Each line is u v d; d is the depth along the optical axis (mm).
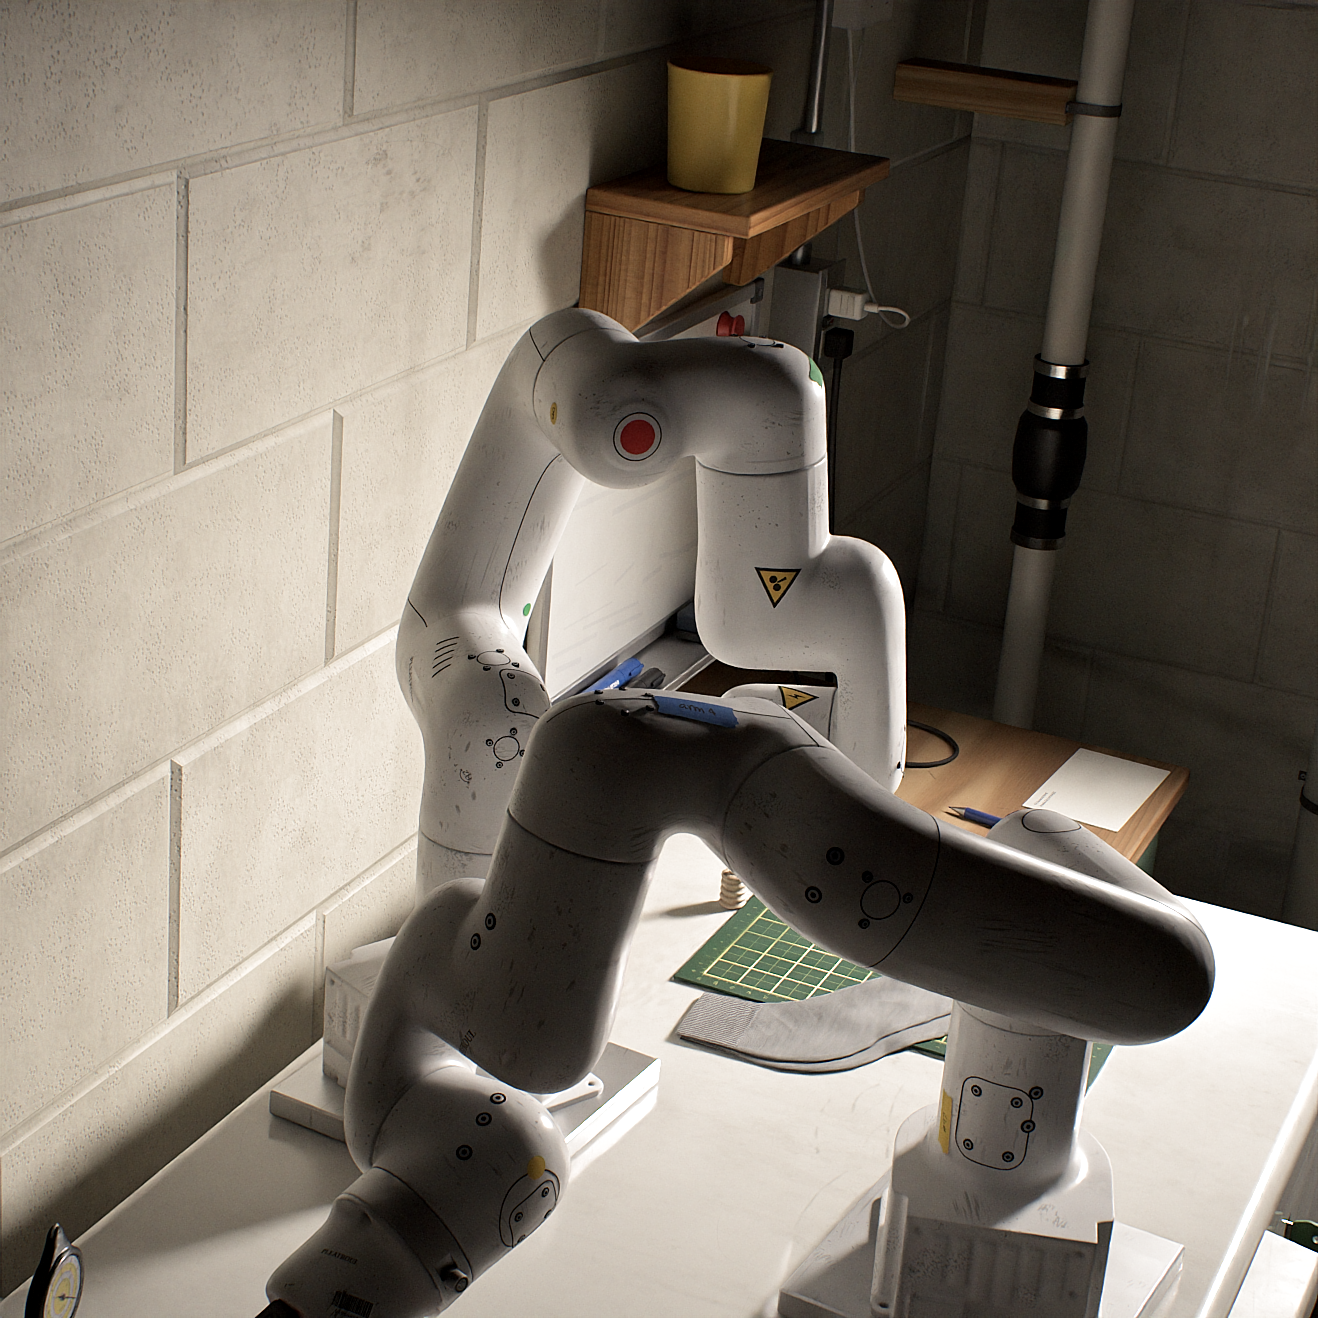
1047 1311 1433
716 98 2162
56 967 1700
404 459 1989
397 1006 1323
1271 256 3037
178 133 1621
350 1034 1616
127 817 1740
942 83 2818
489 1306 1471
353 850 2054
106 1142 1806
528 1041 1276
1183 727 3256
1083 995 1284
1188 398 3127
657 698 1278
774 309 2641
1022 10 3068
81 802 1685
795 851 1216
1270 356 3076
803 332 2636
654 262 2176
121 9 1540
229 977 1921
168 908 1821
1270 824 3248
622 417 1487
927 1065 1761
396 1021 1326
